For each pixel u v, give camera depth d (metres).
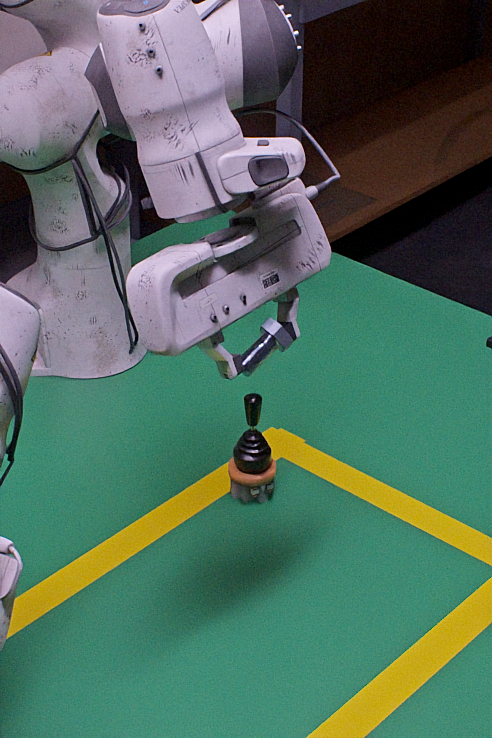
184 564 1.450
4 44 2.758
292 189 1.262
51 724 1.265
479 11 4.347
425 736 1.257
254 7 1.225
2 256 3.062
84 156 1.583
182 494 1.547
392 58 4.246
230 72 1.226
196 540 1.482
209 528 1.499
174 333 1.165
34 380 1.735
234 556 1.461
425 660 1.336
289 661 1.334
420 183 3.658
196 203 1.164
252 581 1.428
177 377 1.743
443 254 3.762
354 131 3.936
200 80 1.141
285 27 1.237
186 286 1.177
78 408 1.685
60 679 1.312
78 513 1.518
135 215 3.145
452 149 3.839
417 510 1.526
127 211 1.676
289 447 1.622
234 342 1.813
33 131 1.520
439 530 1.498
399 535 1.491
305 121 4.037
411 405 1.696
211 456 1.606
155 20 1.123
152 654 1.340
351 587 1.422
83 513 1.518
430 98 4.144
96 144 1.604
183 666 1.327
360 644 1.354
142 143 1.169
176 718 1.273
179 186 1.161
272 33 1.223
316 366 1.767
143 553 1.464
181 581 1.428
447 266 3.706
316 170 3.719
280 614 1.388
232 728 1.263
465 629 1.372
